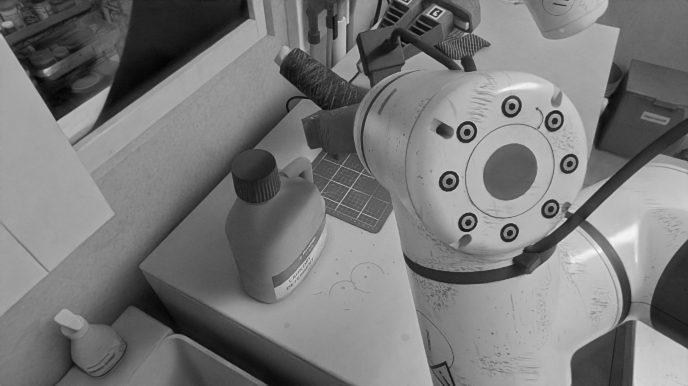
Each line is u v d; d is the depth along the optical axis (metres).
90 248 0.763
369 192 0.945
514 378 0.272
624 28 2.345
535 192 0.229
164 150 0.837
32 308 0.701
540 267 0.256
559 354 0.281
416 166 0.219
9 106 0.245
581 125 0.226
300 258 0.745
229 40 0.919
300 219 0.682
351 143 0.419
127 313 0.869
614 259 0.290
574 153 0.227
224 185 0.960
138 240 0.863
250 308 0.770
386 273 0.817
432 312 0.281
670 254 0.282
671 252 0.283
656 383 0.824
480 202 0.224
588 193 0.338
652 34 2.302
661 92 2.131
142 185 0.819
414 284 0.290
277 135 1.069
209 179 0.999
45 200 0.285
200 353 0.837
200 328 0.925
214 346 0.980
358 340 0.733
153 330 0.846
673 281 0.276
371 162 0.311
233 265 0.827
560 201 0.233
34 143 0.265
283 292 0.760
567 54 1.315
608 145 2.411
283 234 0.657
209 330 0.898
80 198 0.309
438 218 0.224
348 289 0.795
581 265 0.285
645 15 2.261
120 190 0.776
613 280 0.287
